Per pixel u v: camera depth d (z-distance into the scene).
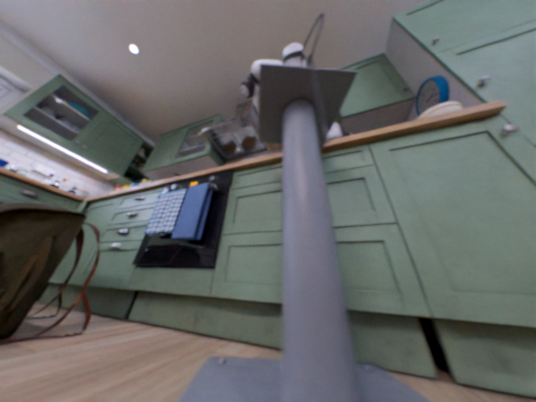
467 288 0.472
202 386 0.345
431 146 0.706
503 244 0.489
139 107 2.416
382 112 1.273
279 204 0.843
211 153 1.860
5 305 0.528
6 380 0.349
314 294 0.306
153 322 0.839
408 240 0.570
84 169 2.141
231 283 0.725
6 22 1.666
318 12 1.497
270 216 0.828
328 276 0.324
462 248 0.517
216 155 1.946
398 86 1.264
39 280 0.629
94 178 2.223
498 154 0.603
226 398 0.313
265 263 0.721
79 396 0.315
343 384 0.249
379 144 0.792
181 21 1.595
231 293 0.703
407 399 0.341
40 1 1.525
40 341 0.559
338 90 0.599
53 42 1.790
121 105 2.402
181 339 0.658
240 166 1.039
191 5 1.499
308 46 1.711
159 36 1.701
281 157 0.948
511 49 0.792
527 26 0.813
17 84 1.816
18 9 1.579
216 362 0.453
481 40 0.874
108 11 1.560
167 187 1.236
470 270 0.487
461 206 0.569
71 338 0.601
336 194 0.757
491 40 0.850
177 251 0.892
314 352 0.267
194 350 0.558
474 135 0.664
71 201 1.601
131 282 0.941
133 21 1.612
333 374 0.252
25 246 0.620
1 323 0.534
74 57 1.903
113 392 0.331
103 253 1.185
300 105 0.611
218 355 0.530
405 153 0.732
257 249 0.767
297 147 0.506
